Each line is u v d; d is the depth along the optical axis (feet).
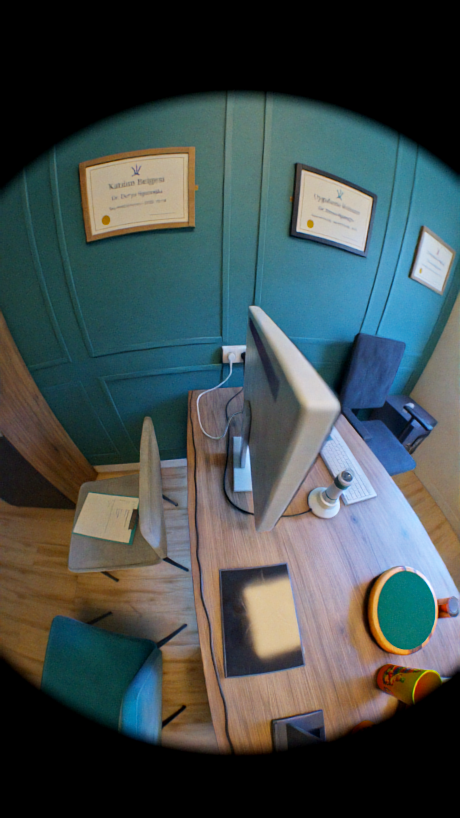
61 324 2.057
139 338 2.568
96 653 0.955
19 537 2.661
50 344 2.183
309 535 1.476
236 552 1.374
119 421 3.503
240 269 2.178
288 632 0.877
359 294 2.580
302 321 2.846
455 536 2.919
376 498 1.714
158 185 1.214
